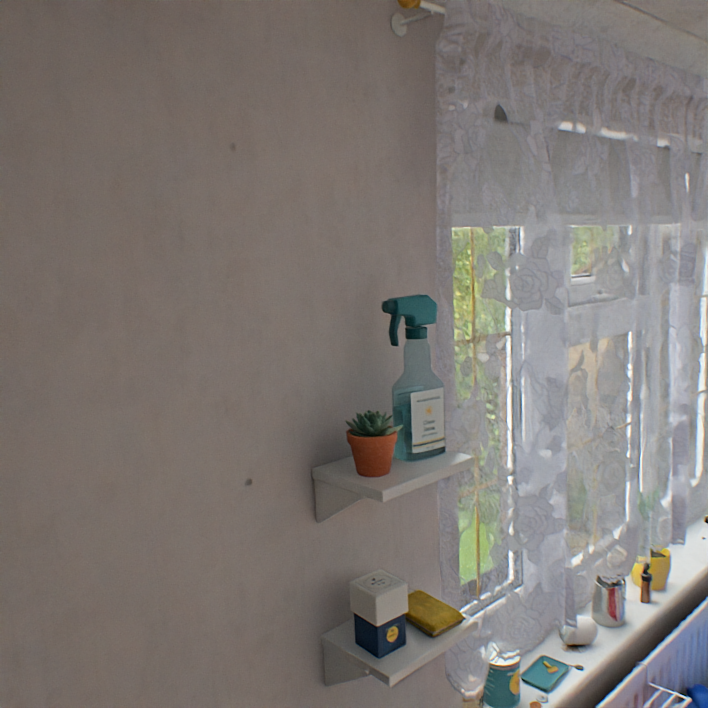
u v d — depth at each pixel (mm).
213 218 853
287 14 906
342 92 981
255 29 874
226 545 903
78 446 758
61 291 733
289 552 978
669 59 1658
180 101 810
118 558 801
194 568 872
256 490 930
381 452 929
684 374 1680
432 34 1101
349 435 937
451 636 1012
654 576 1909
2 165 684
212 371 868
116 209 767
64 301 736
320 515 997
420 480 934
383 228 1058
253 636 945
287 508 969
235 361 891
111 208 763
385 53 1033
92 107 741
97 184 751
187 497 857
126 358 789
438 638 1008
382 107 1037
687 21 1506
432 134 1119
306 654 1015
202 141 834
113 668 807
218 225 858
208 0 825
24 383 714
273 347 931
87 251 749
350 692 1086
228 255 872
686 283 1653
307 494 993
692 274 1643
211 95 838
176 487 846
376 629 957
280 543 966
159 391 820
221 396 880
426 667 1215
